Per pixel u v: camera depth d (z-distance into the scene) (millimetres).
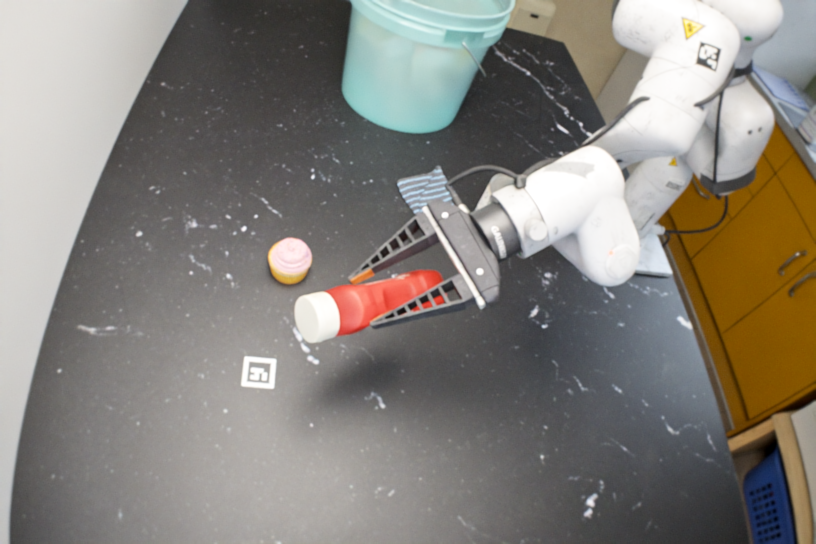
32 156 520
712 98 458
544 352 785
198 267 721
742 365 1732
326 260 784
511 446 680
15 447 500
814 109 1413
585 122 1212
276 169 868
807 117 1451
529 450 683
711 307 1933
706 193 2000
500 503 629
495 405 712
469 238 513
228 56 1025
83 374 586
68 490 500
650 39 483
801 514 1242
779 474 1432
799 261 1506
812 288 1440
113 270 681
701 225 2024
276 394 644
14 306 510
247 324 690
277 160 880
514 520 619
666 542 639
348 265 789
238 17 1126
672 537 646
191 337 658
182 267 714
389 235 844
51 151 572
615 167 495
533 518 626
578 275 899
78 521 483
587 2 2240
